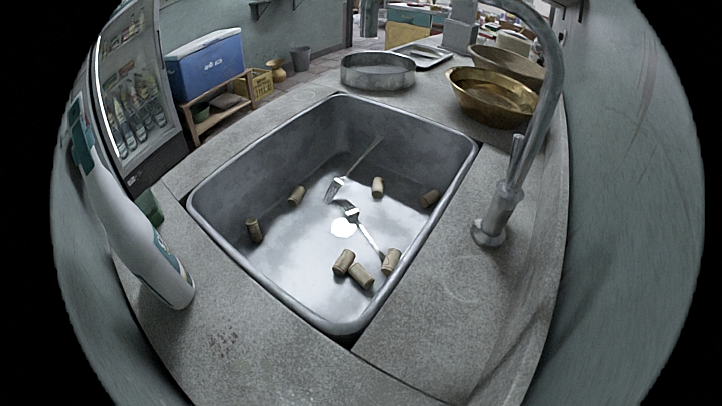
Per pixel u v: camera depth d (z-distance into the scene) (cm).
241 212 48.1
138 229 16.8
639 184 12.9
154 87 122.7
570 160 37.9
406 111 53.9
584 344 12.6
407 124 54.2
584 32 40.0
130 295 23.0
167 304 22.1
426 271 30.1
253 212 51.2
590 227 21.3
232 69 177.4
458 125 51.4
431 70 72.4
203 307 24.7
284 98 56.4
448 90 63.0
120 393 6.3
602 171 22.1
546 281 19.6
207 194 38.9
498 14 455.1
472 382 21.5
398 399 20.5
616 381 6.5
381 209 56.8
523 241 33.3
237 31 159.3
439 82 66.2
